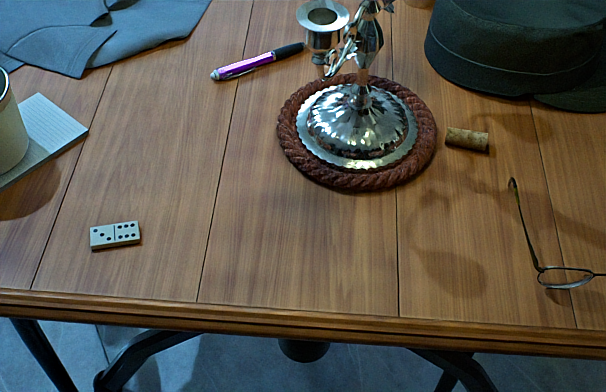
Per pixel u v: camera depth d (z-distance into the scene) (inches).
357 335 25.62
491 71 32.62
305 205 29.14
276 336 25.76
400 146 30.46
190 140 31.51
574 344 25.26
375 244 27.88
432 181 30.07
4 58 34.82
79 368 56.34
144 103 33.06
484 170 30.51
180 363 56.75
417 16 37.72
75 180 29.90
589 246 27.92
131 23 36.28
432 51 34.67
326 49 23.20
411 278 26.86
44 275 26.76
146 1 38.22
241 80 34.18
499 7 31.79
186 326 25.86
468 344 25.45
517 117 32.70
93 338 58.11
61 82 33.98
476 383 47.91
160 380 55.77
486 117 32.68
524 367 56.81
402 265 27.24
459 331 25.50
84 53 34.40
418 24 37.26
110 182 29.85
